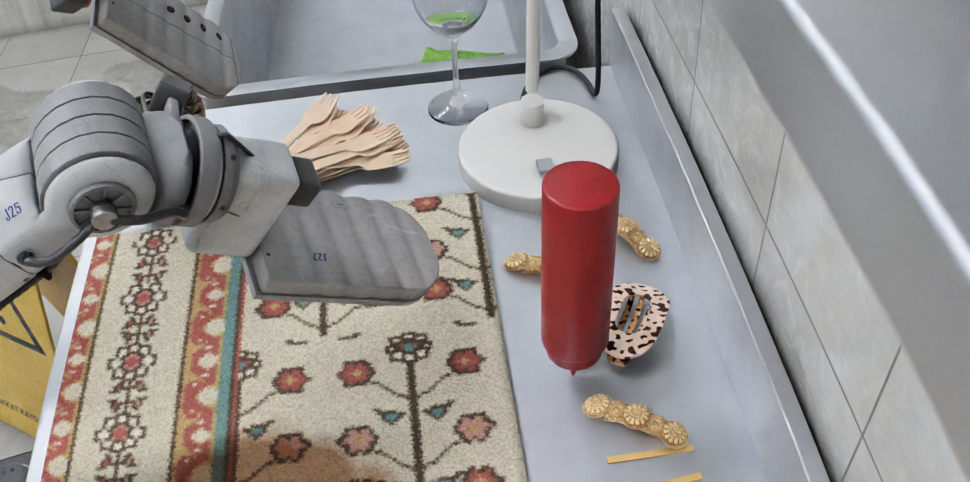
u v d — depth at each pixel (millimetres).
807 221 623
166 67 806
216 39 876
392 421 745
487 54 1748
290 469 712
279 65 1753
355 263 682
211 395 766
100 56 2835
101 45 2886
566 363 741
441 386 770
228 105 1203
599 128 996
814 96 122
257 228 608
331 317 828
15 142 2515
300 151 973
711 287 802
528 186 929
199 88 835
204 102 1208
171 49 802
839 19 123
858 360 562
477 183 943
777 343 709
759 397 701
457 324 819
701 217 809
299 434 737
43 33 2977
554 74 1112
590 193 633
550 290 689
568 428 746
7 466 1435
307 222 679
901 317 104
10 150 515
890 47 117
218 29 889
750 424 729
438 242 895
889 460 527
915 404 490
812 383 643
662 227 913
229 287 858
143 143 511
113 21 747
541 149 972
